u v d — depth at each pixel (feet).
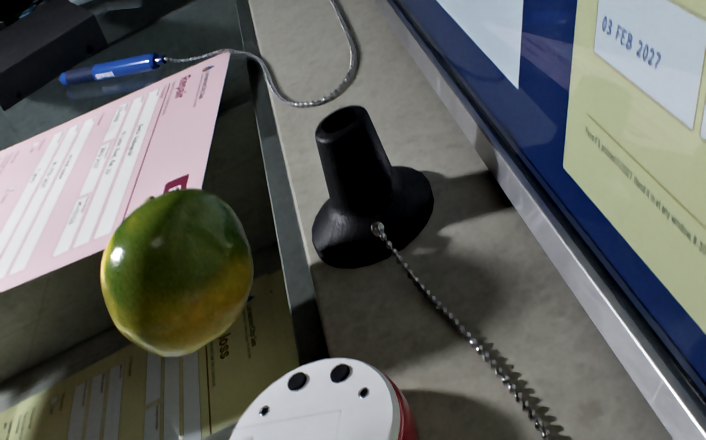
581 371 0.814
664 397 0.679
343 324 1.017
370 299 1.034
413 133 1.319
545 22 0.921
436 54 1.343
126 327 0.995
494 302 0.940
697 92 0.635
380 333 0.976
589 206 0.856
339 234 1.113
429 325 0.953
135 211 1.014
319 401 0.832
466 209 1.101
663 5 0.670
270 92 1.693
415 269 1.045
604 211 0.818
